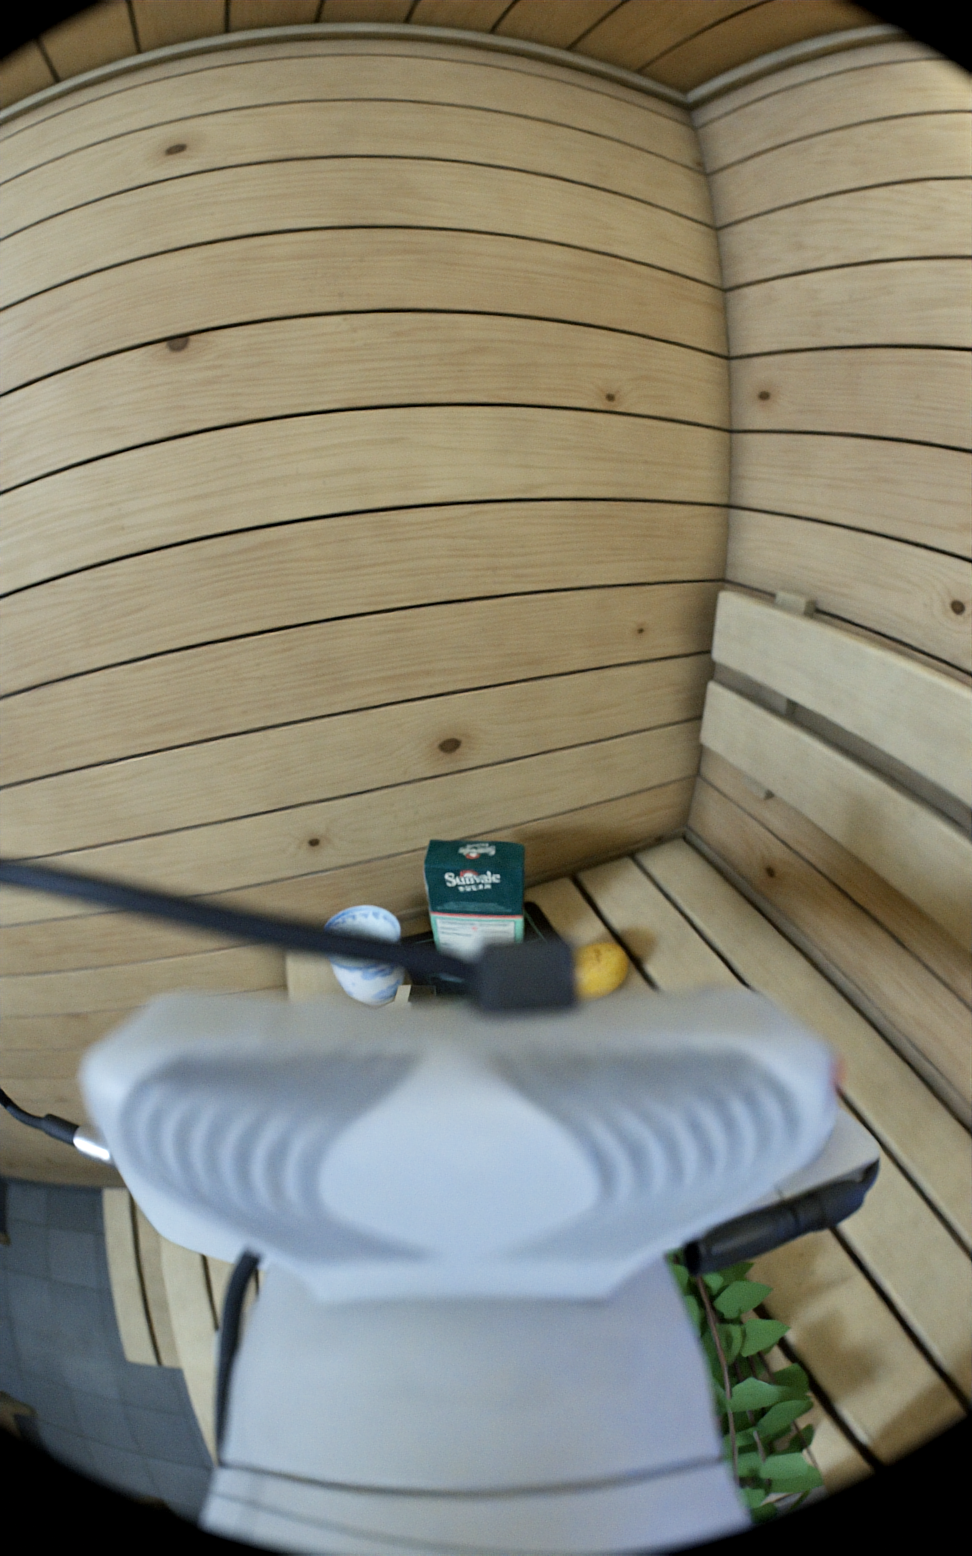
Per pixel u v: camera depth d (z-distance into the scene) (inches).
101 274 8.75
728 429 18.73
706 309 15.65
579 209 12.33
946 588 11.67
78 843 17.31
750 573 20.53
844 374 12.31
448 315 13.64
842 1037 15.77
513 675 20.79
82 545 13.08
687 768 26.81
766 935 21.57
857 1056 14.76
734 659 20.76
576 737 23.26
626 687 22.97
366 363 13.74
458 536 17.54
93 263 8.36
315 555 16.22
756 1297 6.54
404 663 19.05
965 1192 7.32
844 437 13.59
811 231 9.76
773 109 6.23
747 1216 2.62
